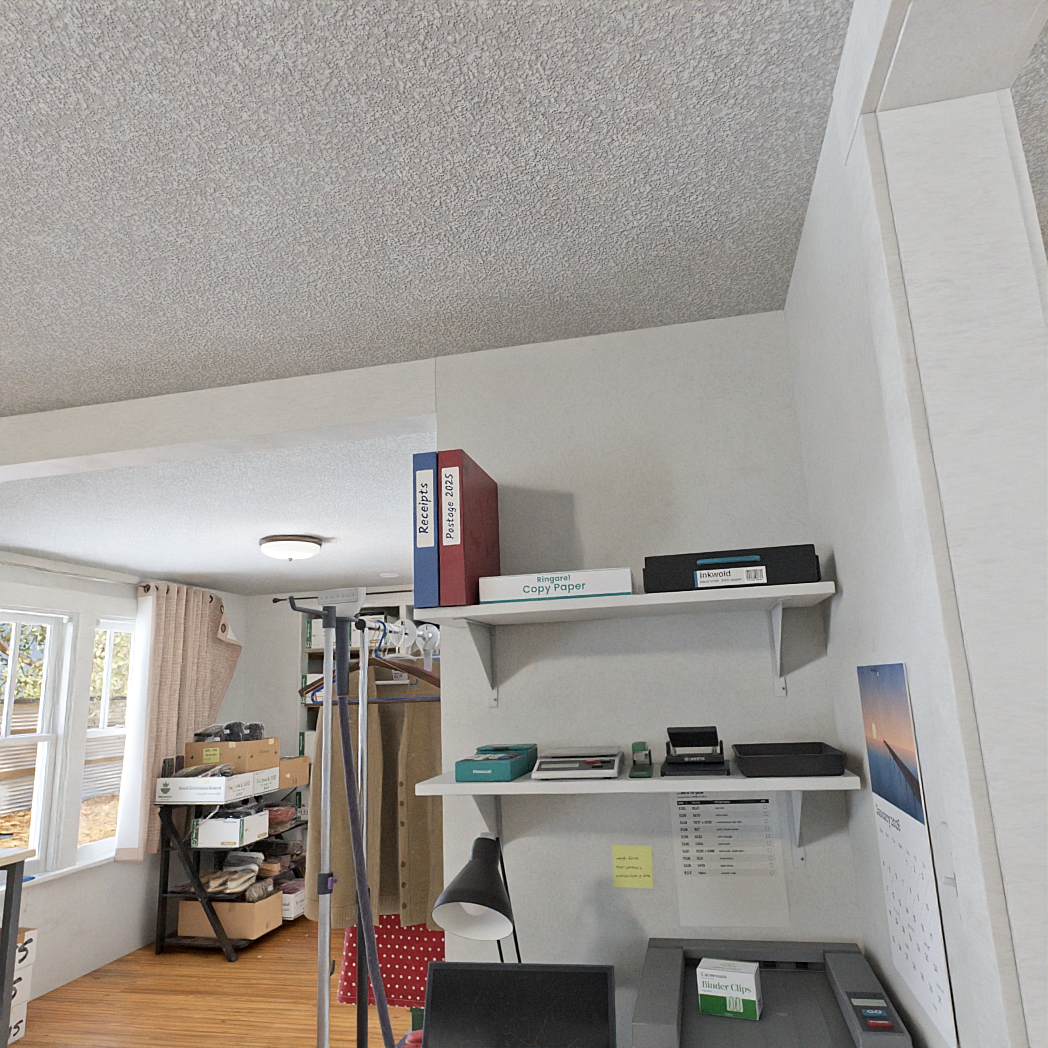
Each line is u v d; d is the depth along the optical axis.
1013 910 0.655
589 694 1.535
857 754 1.251
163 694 4.590
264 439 1.870
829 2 0.876
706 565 1.312
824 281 1.184
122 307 1.487
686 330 1.650
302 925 4.719
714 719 1.474
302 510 3.186
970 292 0.770
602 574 1.346
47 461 1.966
